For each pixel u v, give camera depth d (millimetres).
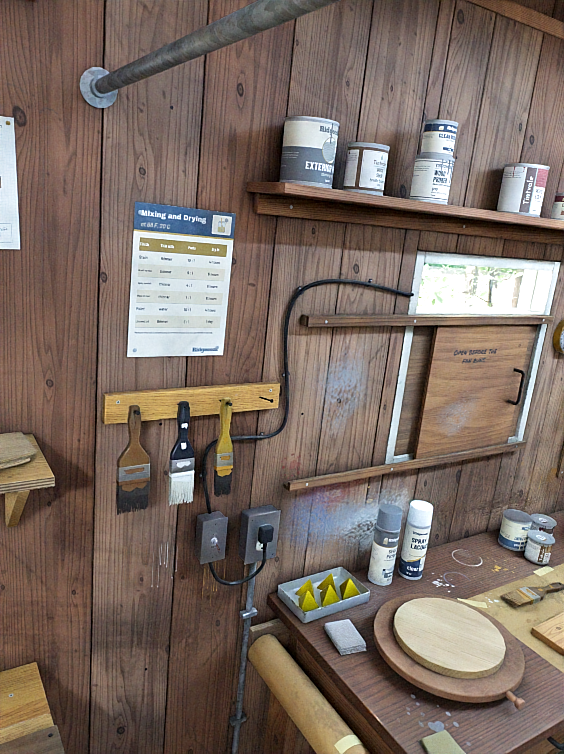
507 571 1756
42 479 953
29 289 1054
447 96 1423
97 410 1179
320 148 1137
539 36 1526
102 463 1215
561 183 1724
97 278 1110
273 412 1406
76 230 1069
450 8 1360
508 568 1772
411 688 1271
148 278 1158
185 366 1254
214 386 1294
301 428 1463
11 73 954
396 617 1402
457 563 1771
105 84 954
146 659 1406
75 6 975
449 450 1758
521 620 1536
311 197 1185
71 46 987
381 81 1317
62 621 1264
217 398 1293
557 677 1347
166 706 1477
